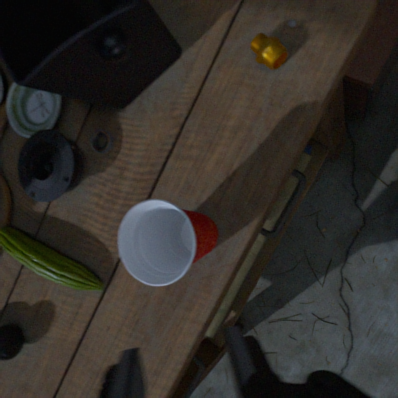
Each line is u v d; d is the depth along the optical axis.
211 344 1.070
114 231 0.481
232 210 0.422
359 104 0.982
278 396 0.112
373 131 1.153
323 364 1.191
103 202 0.489
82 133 0.505
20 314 0.539
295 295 1.230
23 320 0.537
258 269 1.036
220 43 0.434
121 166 0.480
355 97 0.933
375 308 1.139
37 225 0.532
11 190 0.552
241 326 1.275
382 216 1.138
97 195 0.493
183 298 0.443
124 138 0.479
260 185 0.411
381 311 1.132
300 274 1.225
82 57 0.349
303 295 1.220
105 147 0.485
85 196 0.500
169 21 0.459
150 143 0.465
